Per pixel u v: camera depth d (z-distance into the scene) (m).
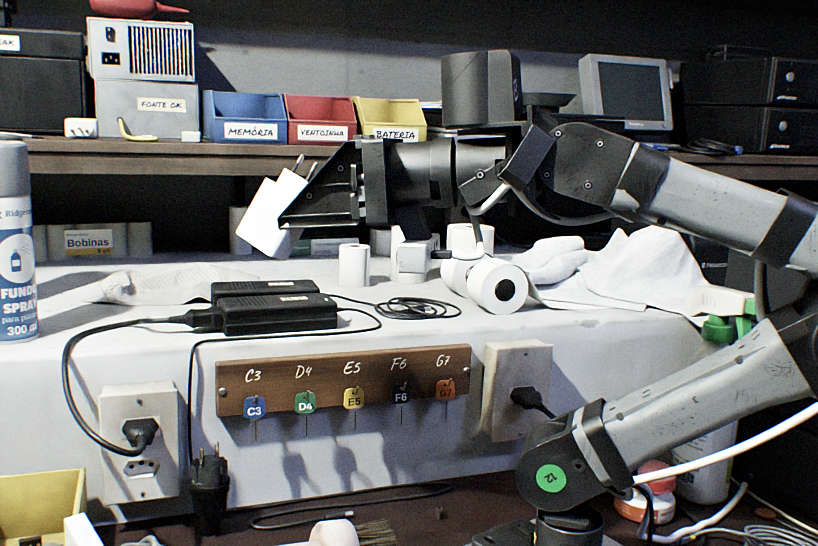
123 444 0.772
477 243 0.687
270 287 0.951
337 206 0.682
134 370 0.800
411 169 0.655
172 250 1.341
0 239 0.775
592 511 0.726
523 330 0.951
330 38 1.414
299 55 1.401
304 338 0.860
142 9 1.194
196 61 1.343
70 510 0.789
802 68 1.455
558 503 0.681
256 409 0.825
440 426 0.939
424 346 0.906
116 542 0.782
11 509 0.770
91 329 0.843
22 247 0.790
